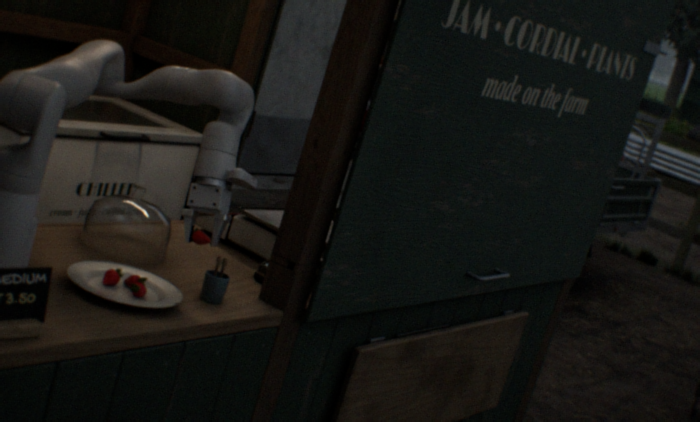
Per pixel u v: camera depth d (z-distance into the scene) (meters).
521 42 2.461
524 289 3.103
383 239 2.266
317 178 2.066
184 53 4.241
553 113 2.750
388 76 2.057
